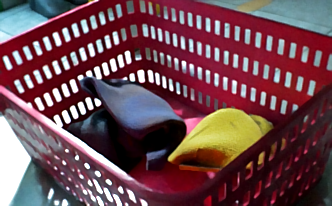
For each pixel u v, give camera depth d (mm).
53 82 833
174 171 739
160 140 740
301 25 1484
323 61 636
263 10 1620
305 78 669
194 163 653
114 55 906
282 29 671
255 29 709
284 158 529
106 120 766
